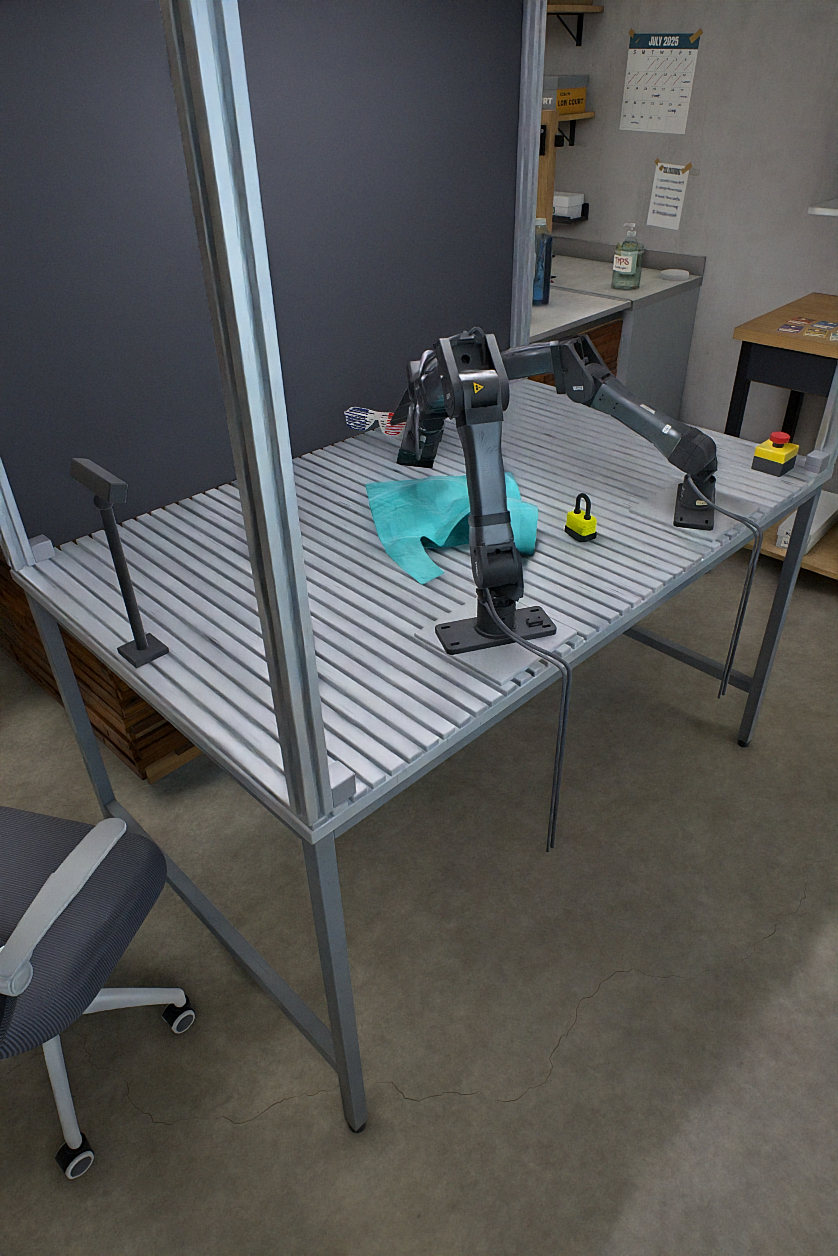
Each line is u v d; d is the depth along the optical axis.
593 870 2.011
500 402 1.226
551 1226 1.405
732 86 2.866
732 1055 1.635
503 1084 1.600
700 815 2.146
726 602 2.960
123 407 1.622
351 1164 1.491
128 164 1.450
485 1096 1.583
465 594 1.458
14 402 1.476
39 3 1.269
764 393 3.246
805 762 2.294
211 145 0.607
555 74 3.283
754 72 2.802
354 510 1.738
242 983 1.788
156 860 1.531
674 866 2.015
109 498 1.120
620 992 1.750
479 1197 1.443
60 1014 1.304
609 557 1.552
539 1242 1.387
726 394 3.356
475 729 1.236
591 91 3.212
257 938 1.878
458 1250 1.380
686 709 2.489
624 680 2.610
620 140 3.215
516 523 1.539
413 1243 1.390
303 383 1.902
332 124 1.693
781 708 2.482
